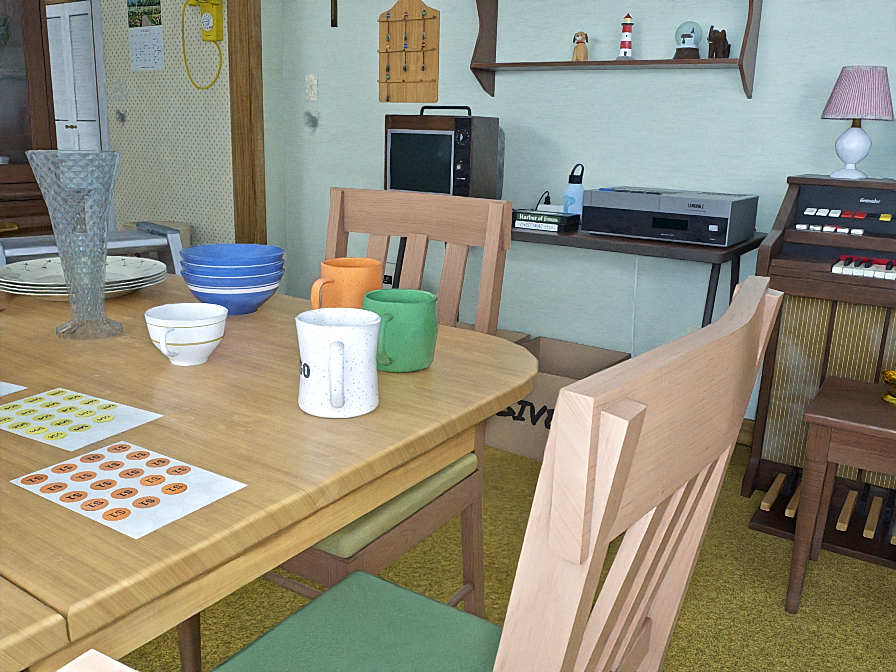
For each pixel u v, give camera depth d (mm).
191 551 506
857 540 2026
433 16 3047
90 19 6526
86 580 464
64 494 569
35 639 420
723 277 2662
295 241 3743
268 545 653
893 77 2271
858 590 1836
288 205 3722
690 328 2755
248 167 3525
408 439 699
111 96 4308
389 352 868
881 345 2095
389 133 2648
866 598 1804
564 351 2840
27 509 546
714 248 2107
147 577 478
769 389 2279
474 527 1466
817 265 1915
